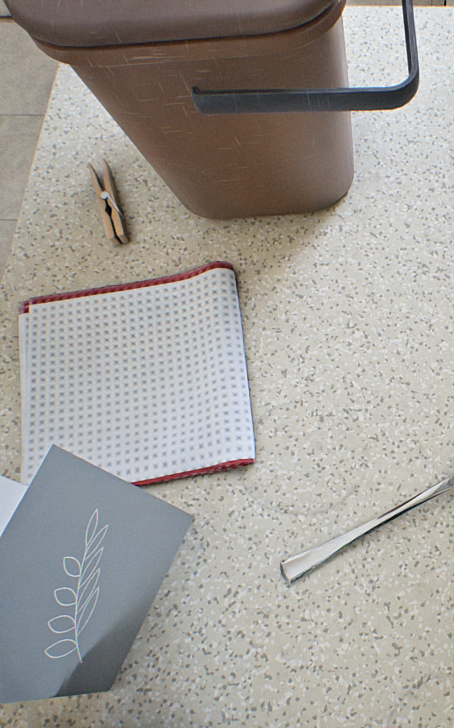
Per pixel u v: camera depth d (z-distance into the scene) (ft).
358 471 1.436
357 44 1.825
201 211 1.602
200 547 1.385
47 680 1.081
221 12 1.069
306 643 1.323
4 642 0.946
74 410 1.463
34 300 1.548
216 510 1.410
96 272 1.597
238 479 1.432
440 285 1.583
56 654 1.080
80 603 1.098
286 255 1.610
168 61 1.130
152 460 1.423
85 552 1.065
